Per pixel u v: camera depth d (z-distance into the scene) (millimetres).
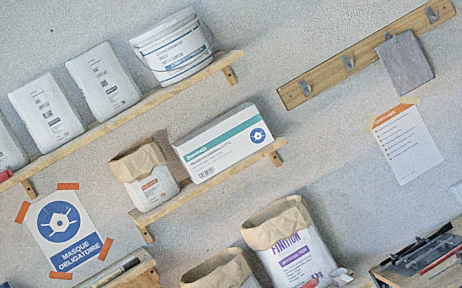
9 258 2895
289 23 3040
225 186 3025
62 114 2742
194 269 2991
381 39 3090
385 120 3126
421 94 3149
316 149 3082
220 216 3027
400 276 2968
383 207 3142
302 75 3040
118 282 2767
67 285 2937
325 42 3069
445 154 3178
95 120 2914
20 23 2863
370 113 3115
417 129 3152
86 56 2747
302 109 3065
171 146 2981
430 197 3175
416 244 3131
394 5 3111
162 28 2737
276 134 3051
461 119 3183
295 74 3053
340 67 3065
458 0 3157
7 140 2715
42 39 2880
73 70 2750
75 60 2744
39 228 2907
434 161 3171
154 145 2821
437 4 3124
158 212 2781
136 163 2800
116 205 2955
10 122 2873
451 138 3180
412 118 3146
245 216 3044
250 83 3024
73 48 2900
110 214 2952
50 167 2906
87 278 2943
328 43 3071
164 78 2798
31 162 2745
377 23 3102
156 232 2986
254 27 3016
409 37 3077
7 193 2883
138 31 2939
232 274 2873
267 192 3055
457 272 2805
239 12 3003
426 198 3173
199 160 2835
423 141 3159
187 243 3009
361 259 3136
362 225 3130
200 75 2733
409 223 3165
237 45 3008
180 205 2793
